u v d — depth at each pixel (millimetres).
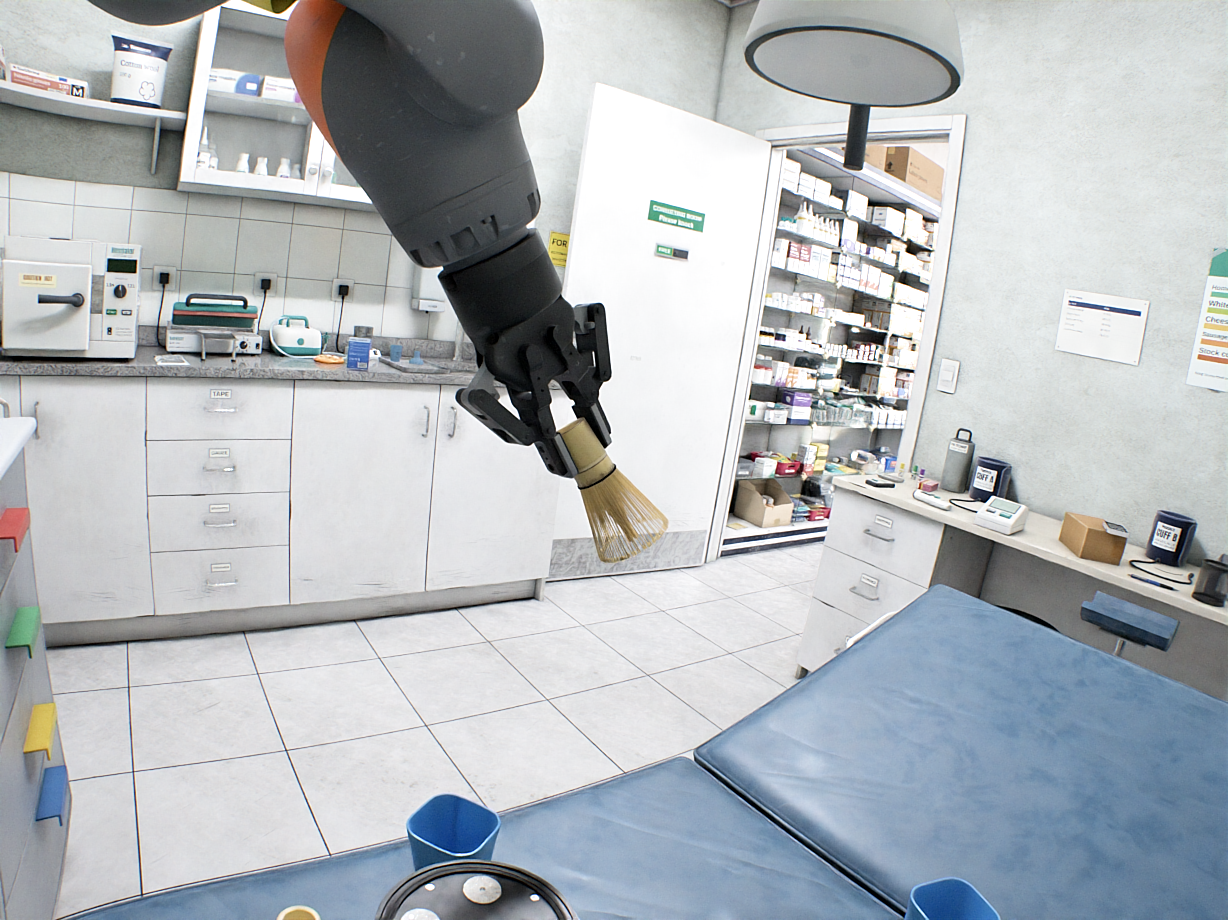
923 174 4062
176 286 2185
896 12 321
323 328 2557
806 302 3680
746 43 384
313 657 2128
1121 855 571
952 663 902
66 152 1841
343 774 1613
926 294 4374
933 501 2060
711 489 3437
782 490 4109
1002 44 2167
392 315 2710
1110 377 1982
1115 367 1967
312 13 343
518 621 2649
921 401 2557
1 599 780
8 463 784
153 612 1927
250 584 2109
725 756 797
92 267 1640
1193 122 1709
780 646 2739
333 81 346
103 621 1884
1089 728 742
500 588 2783
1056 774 686
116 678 1739
